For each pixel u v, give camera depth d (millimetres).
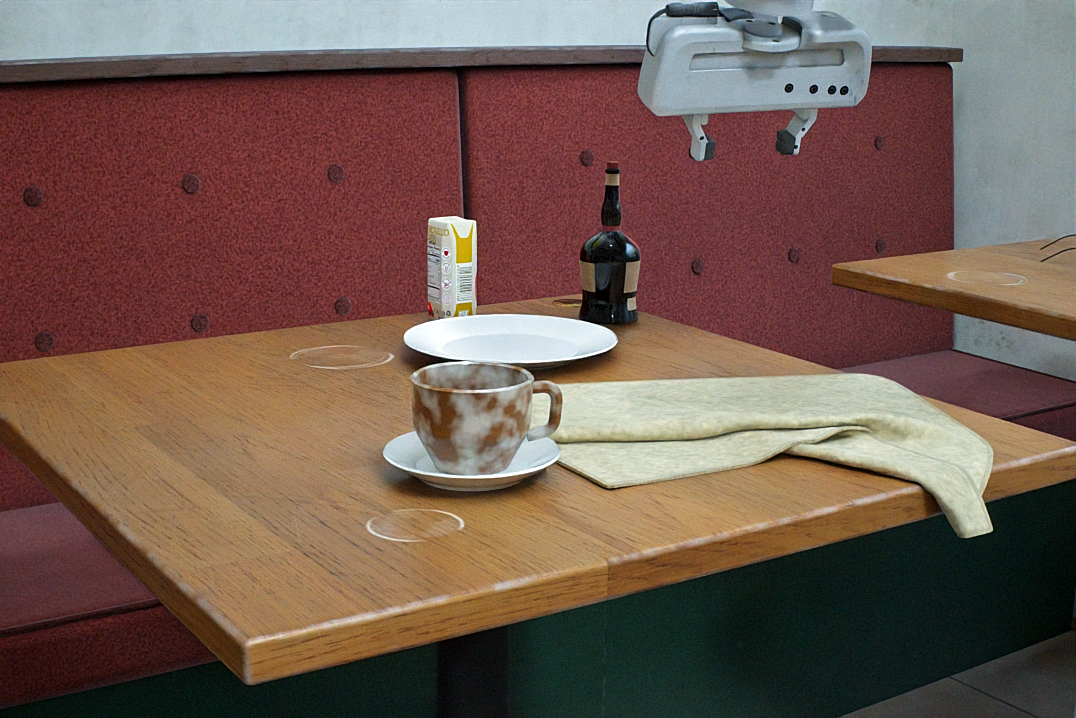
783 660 2250
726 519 1001
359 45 2137
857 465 1102
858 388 1327
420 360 1418
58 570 1682
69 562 1707
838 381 1350
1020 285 1833
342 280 2097
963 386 2541
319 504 1019
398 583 886
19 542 1764
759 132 2484
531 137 2240
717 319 2480
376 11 2141
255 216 2013
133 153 1909
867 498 1047
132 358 1412
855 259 2641
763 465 1116
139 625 1602
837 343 2640
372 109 2090
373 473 1086
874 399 1291
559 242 2290
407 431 1191
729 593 2157
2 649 1521
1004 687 2451
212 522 981
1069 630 2668
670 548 954
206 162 1965
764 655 2225
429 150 2148
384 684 1857
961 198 2841
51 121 1844
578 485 1066
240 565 908
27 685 1542
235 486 1053
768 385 1333
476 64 2156
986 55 2745
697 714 2172
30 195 1838
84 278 1893
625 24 2385
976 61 2766
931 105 2705
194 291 1978
